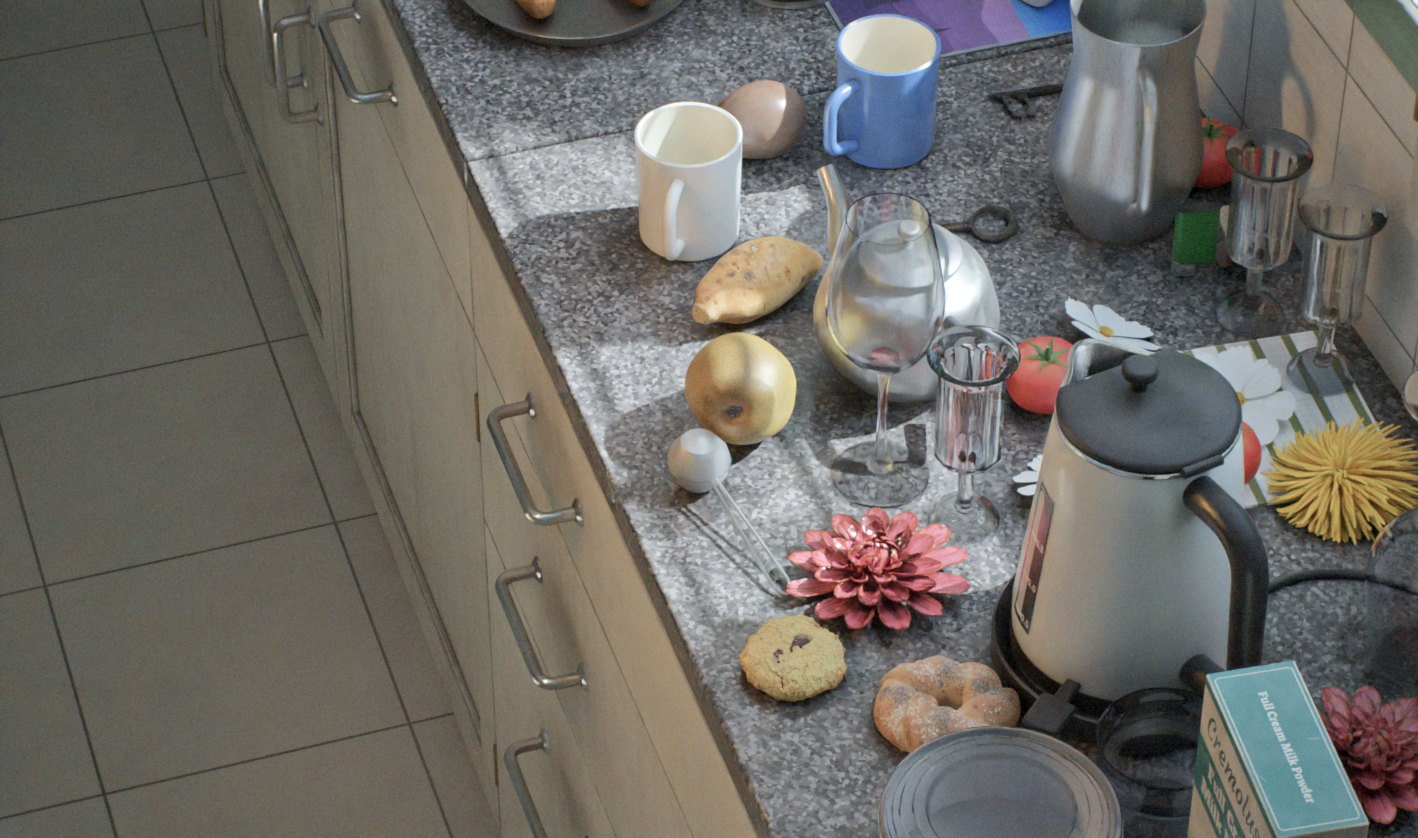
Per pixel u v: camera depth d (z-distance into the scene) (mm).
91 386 4121
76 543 3938
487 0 3154
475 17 3142
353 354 3795
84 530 3952
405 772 3698
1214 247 2876
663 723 2719
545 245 2920
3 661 3810
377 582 3895
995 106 3052
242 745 3725
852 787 2501
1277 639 2604
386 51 3233
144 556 3923
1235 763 2268
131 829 3643
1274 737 2264
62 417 4083
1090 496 2434
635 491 2714
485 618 3339
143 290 4241
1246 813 2260
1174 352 2487
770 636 2578
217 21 4229
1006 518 2693
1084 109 2847
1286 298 2874
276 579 3898
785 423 2732
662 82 3075
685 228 2880
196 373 4137
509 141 3017
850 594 2611
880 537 2636
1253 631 2413
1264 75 2911
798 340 2837
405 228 3370
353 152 3555
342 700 3770
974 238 2927
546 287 2883
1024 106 3052
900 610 2613
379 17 3232
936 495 2711
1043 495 2478
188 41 4590
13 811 3660
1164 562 2448
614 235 2929
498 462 3126
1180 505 2425
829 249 2838
